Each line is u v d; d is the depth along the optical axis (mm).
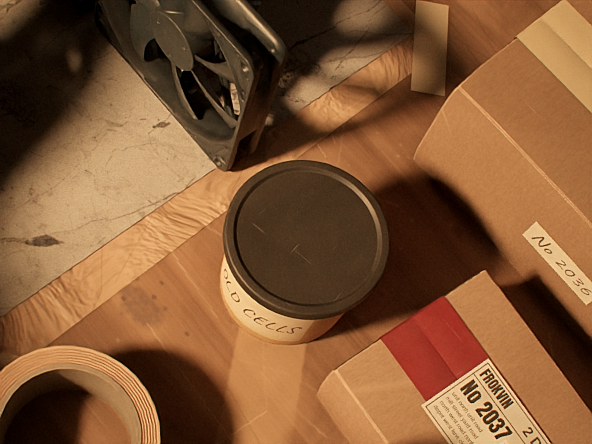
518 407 700
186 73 802
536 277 784
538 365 713
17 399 684
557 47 743
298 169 705
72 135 779
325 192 703
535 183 719
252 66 661
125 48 796
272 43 670
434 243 796
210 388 734
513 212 758
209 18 666
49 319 732
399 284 781
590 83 738
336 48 837
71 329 733
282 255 684
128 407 675
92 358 680
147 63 800
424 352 704
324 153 807
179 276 758
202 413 727
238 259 677
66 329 732
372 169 808
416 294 780
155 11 729
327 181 706
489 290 726
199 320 749
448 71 847
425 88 838
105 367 679
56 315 734
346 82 829
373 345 700
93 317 738
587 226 704
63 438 707
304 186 702
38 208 757
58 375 687
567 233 725
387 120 824
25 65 792
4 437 698
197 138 788
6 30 800
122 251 757
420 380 697
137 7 779
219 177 787
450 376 701
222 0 673
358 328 765
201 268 762
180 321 747
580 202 705
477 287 725
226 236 681
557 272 759
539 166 710
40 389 702
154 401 725
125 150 782
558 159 713
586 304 755
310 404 741
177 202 775
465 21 866
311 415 738
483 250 800
